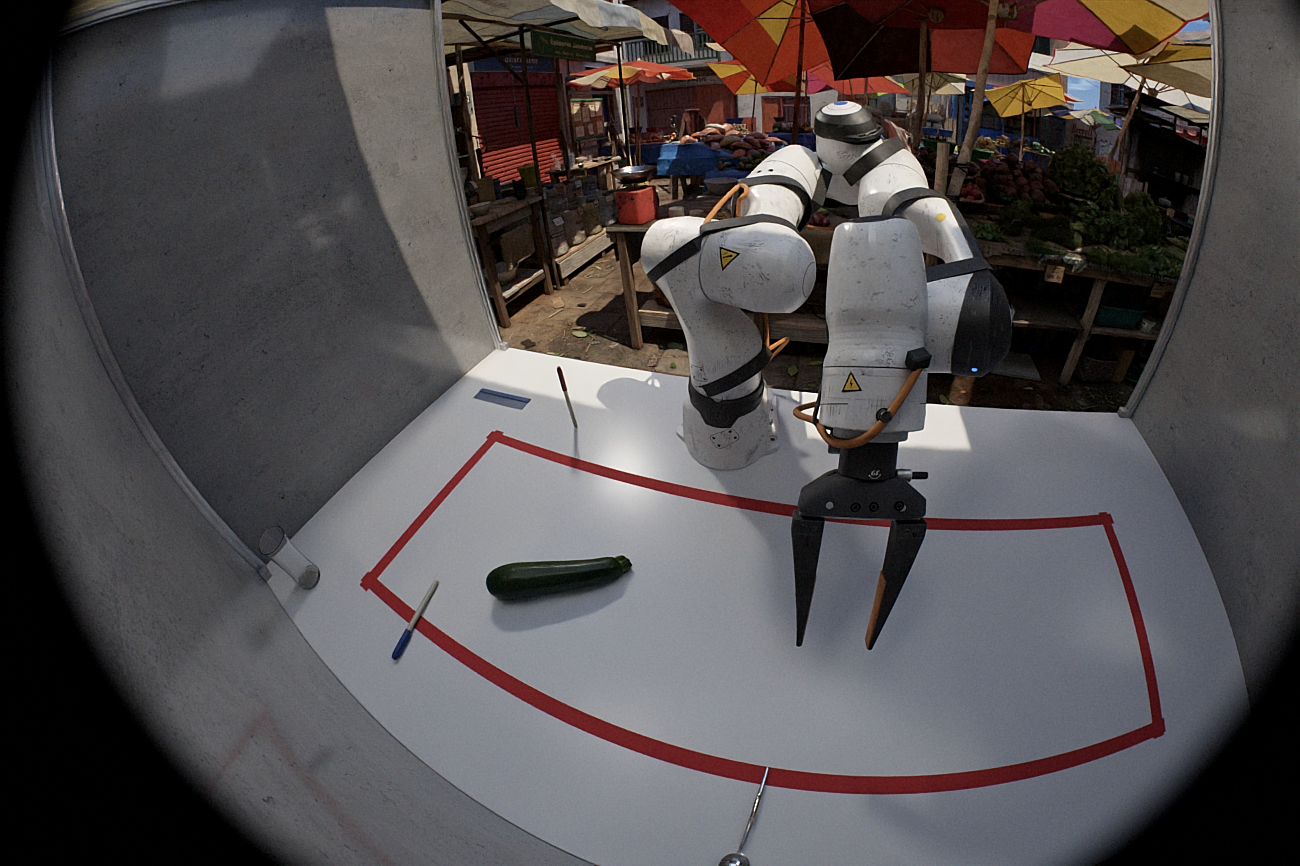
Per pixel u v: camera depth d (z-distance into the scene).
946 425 0.657
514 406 0.804
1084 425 0.563
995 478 0.524
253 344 0.404
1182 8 0.507
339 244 0.562
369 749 0.143
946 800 0.142
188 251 0.277
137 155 0.159
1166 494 0.346
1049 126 7.945
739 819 0.178
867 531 0.495
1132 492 0.389
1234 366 0.247
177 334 0.265
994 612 0.330
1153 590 0.229
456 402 0.817
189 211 0.269
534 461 0.664
